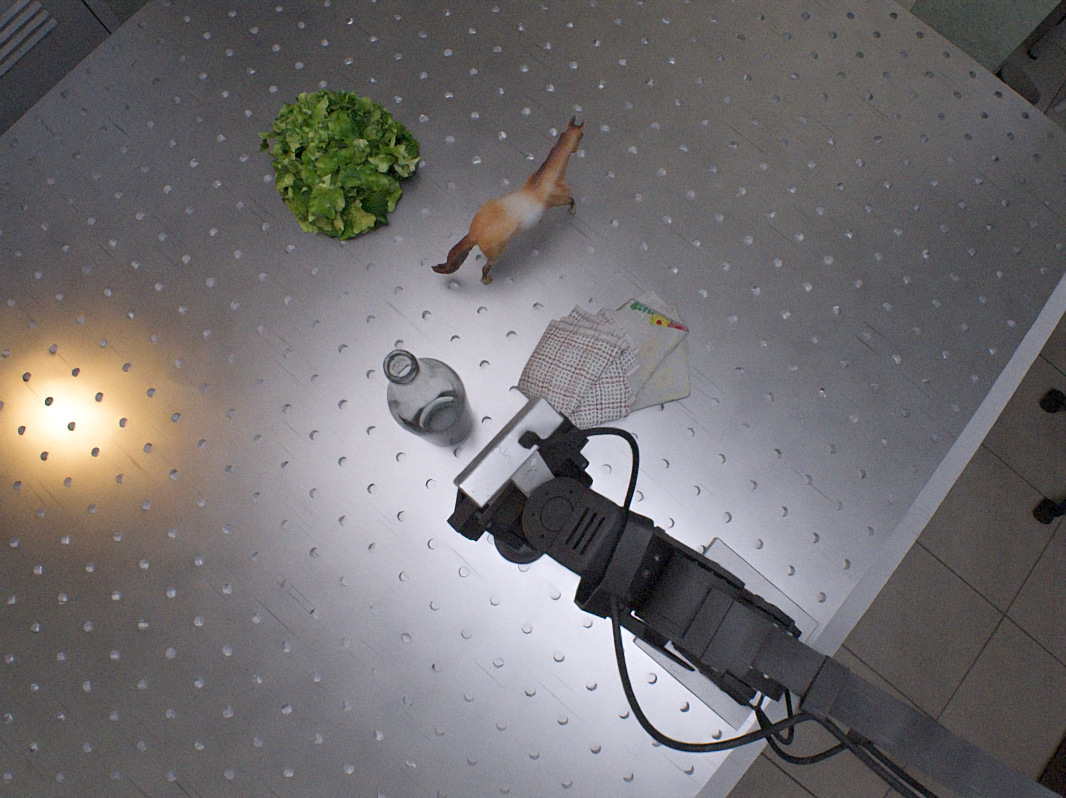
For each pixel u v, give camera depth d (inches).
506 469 19.17
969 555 66.12
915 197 35.82
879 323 34.27
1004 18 46.85
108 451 32.30
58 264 34.29
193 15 37.61
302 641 30.65
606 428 19.01
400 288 34.53
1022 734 62.45
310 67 36.90
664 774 29.68
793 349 33.91
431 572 31.41
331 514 31.88
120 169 35.48
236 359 33.85
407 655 30.61
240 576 31.20
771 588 31.04
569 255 34.75
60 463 32.13
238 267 34.37
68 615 30.63
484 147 35.97
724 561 31.27
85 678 30.05
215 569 31.24
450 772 29.58
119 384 33.01
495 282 34.39
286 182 33.16
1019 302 34.67
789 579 31.56
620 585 18.42
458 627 30.91
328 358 33.45
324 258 34.53
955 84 37.44
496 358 33.57
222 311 33.87
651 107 36.65
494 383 33.31
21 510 31.61
